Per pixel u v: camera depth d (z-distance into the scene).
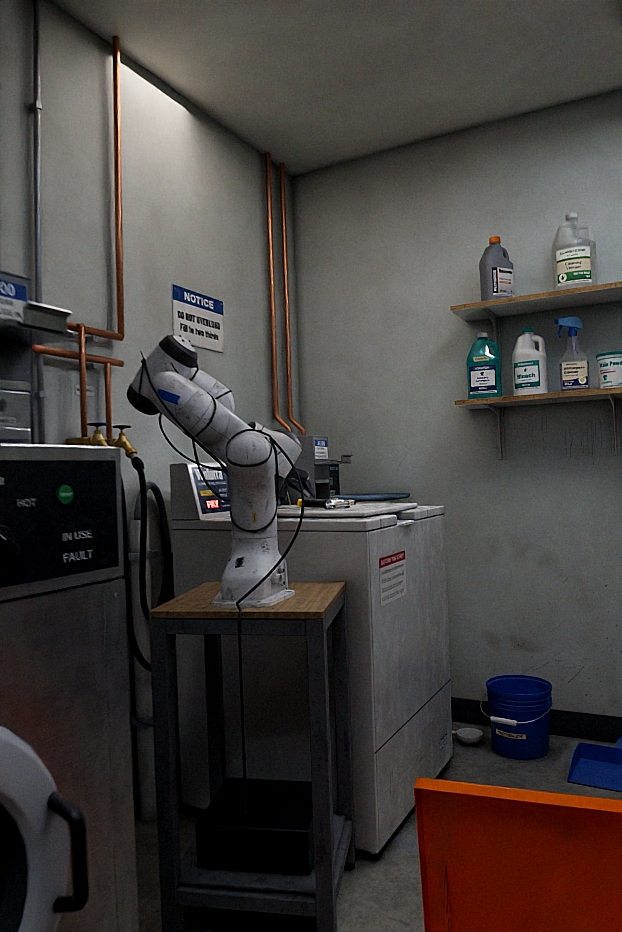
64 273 1.915
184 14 1.986
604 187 2.488
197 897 1.437
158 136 2.300
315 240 3.073
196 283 2.459
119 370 2.095
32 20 1.837
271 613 1.417
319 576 1.834
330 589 1.662
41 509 0.837
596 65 2.306
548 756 2.375
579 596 2.528
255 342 2.796
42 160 1.857
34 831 0.755
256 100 2.476
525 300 2.417
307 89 2.416
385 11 2.005
